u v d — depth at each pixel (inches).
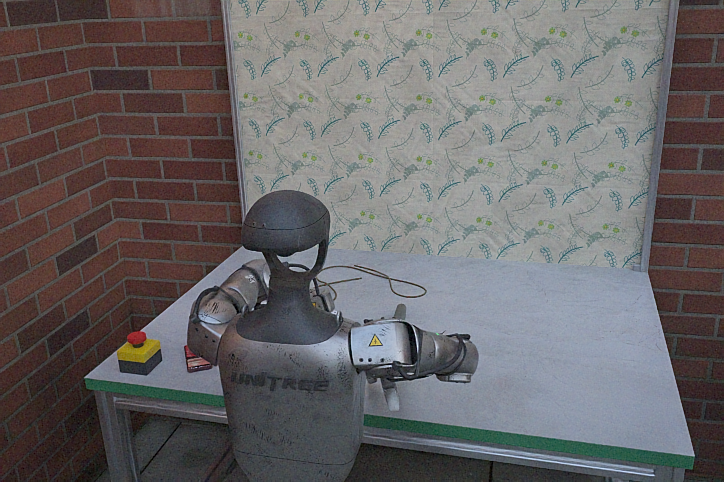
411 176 83.20
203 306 42.49
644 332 65.95
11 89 77.90
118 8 88.55
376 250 87.69
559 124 76.78
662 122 73.28
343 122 83.10
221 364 40.78
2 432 79.12
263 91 84.38
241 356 39.91
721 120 77.72
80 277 91.72
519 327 67.66
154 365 62.44
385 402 56.38
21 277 80.91
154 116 92.59
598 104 75.04
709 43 75.36
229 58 83.43
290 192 38.84
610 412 54.15
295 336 39.18
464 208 82.86
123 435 63.75
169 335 68.35
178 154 93.73
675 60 76.66
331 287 77.29
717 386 88.41
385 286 77.65
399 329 40.37
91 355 94.92
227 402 41.53
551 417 53.78
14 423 80.95
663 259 84.40
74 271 90.43
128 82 91.73
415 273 80.80
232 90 84.73
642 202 77.33
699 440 91.47
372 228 86.81
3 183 77.40
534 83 76.00
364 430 56.06
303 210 37.78
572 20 72.89
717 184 80.12
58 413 88.66
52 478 88.12
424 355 41.21
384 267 82.77
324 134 84.23
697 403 89.77
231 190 93.85
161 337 68.01
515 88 76.69
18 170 79.59
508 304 72.45
